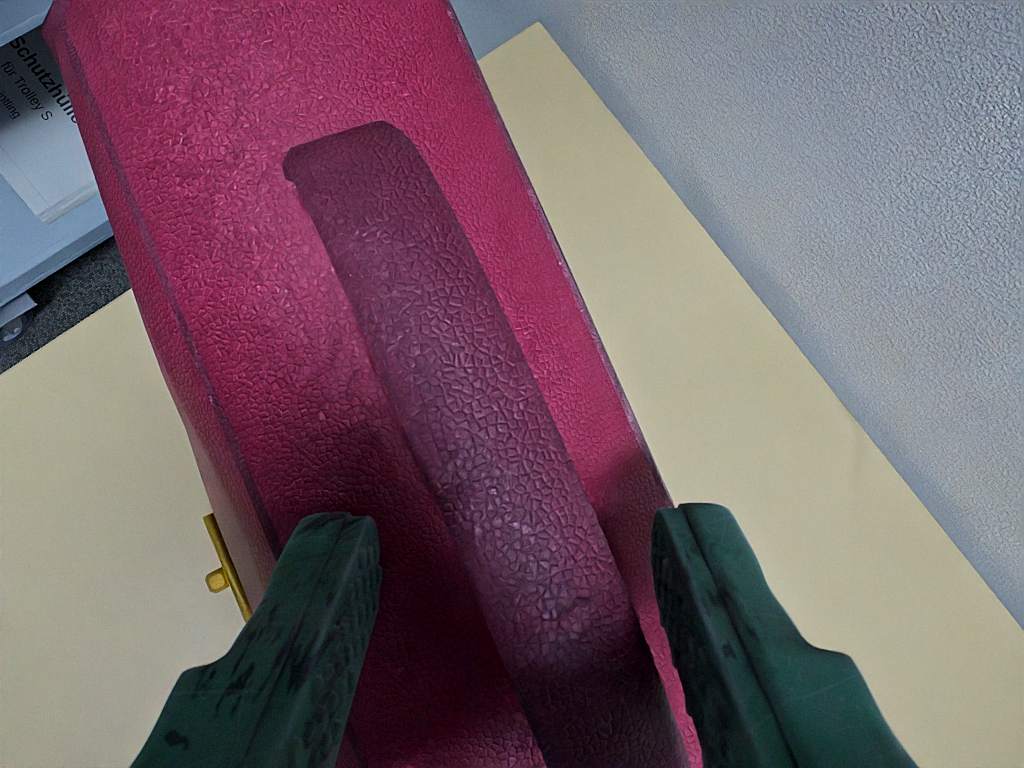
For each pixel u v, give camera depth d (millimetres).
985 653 354
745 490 343
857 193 280
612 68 351
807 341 366
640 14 312
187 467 299
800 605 340
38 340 1050
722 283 355
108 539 290
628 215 351
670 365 344
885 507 355
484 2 403
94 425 294
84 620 284
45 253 885
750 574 92
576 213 346
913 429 344
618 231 349
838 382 368
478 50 443
